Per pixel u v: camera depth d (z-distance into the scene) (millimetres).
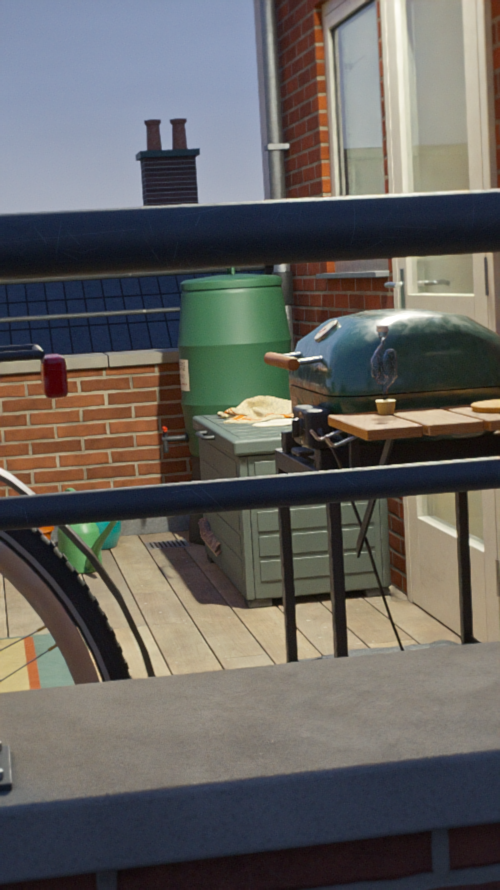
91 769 970
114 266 943
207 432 5337
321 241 959
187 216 945
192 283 5947
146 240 937
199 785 931
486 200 979
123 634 4637
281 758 971
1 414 6272
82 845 919
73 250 931
